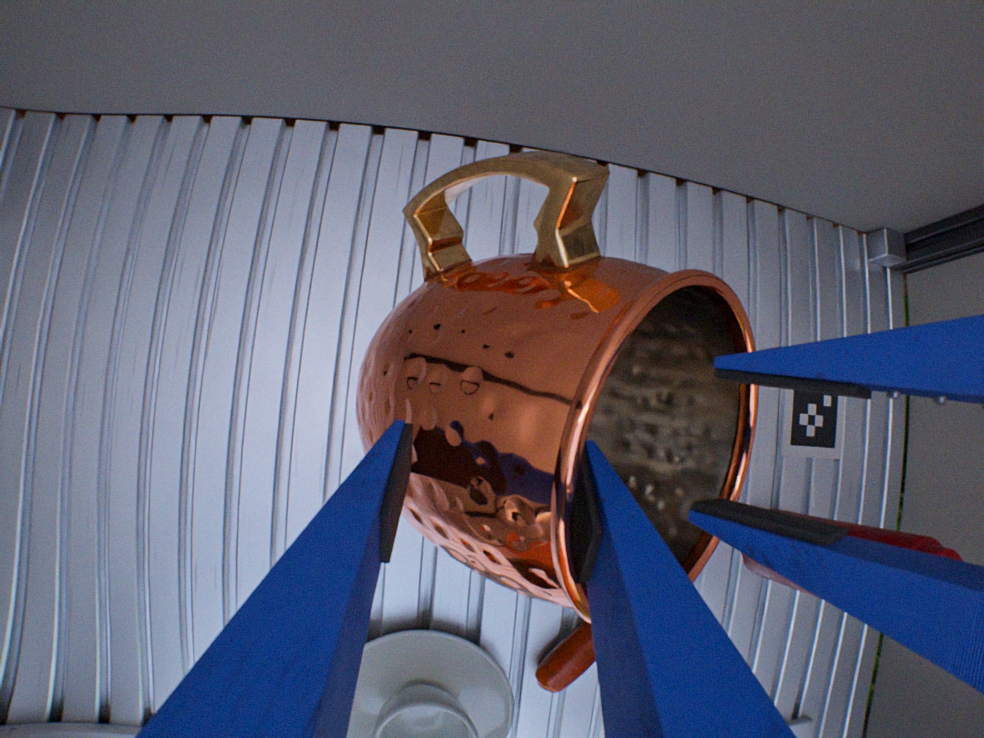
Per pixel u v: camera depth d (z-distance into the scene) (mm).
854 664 422
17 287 323
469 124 372
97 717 301
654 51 269
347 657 75
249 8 242
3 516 301
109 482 321
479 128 377
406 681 337
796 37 231
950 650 68
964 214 365
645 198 417
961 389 73
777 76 268
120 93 314
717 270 428
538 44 276
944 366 76
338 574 80
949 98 244
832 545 93
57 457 314
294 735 52
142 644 317
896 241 432
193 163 361
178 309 342
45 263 323
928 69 227
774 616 403
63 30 247
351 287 377
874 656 422
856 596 82
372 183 387
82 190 332
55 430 315
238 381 352
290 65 301
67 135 332
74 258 328
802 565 93
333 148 383
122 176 340
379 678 333
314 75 313
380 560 106
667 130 351
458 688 342
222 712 53
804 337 429
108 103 325
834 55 236
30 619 298
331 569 80
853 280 447
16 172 322
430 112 358
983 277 371
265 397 349
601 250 407
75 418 320
